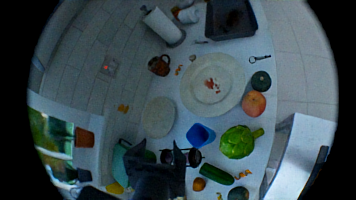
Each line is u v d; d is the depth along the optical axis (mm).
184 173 200
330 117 545
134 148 216
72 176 340
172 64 631
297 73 933
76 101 363
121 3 456
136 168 176
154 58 590
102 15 395
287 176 272
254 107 299
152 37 666
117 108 528
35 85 191
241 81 394
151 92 655
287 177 270
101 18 396
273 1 1232
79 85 371
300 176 232
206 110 438
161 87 624
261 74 333
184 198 333
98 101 448
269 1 1278
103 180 433
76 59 346
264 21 409
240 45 452
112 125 507
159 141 533
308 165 227
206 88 477
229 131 315
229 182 297
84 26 340
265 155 298
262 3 1351
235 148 277
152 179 164
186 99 497
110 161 484
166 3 718
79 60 358
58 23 156
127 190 456
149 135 552
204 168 351
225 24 520
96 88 437
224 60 455
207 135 423
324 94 662
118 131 533
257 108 296
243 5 491
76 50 338
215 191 339
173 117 508
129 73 571
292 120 348
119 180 381
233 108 404
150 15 474
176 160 196
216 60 476
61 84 302
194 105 471
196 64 522
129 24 527
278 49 1116
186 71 537
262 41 400
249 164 317
